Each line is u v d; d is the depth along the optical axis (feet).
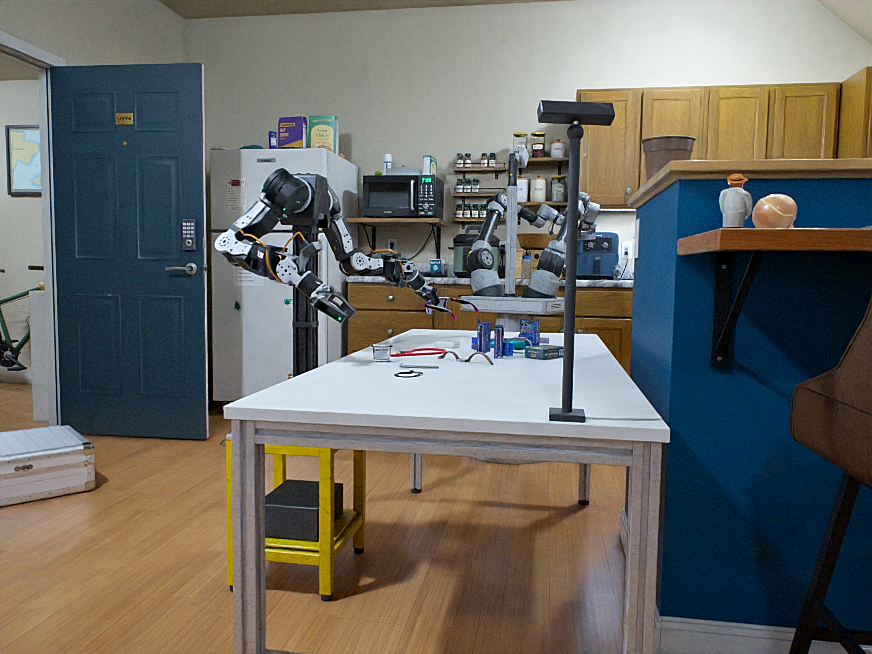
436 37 15.358
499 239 14.544
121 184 11.911
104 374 12.218
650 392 6.307
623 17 14.680
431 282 14.320
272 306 13.821
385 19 15.513
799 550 5.284
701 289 5.253
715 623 5.409
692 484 5.377
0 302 16.337
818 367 5.159
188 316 11.944
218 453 11.299
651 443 3.598
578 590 6.600
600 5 14.737
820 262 5.100
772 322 5.188
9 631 5.709
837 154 13.320
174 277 11.921
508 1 14.931
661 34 14.582
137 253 11.957
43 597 6.303
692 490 5.381
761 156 13.450
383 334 14.577
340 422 3.839
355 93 15.757
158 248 11.901
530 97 15.125
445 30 15.314
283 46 15.948
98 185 11.951
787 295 5.156
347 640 5.648
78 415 12.363
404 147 15.669
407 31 15.453
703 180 5.190
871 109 12.168
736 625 5.384
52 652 5.408
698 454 5.352
